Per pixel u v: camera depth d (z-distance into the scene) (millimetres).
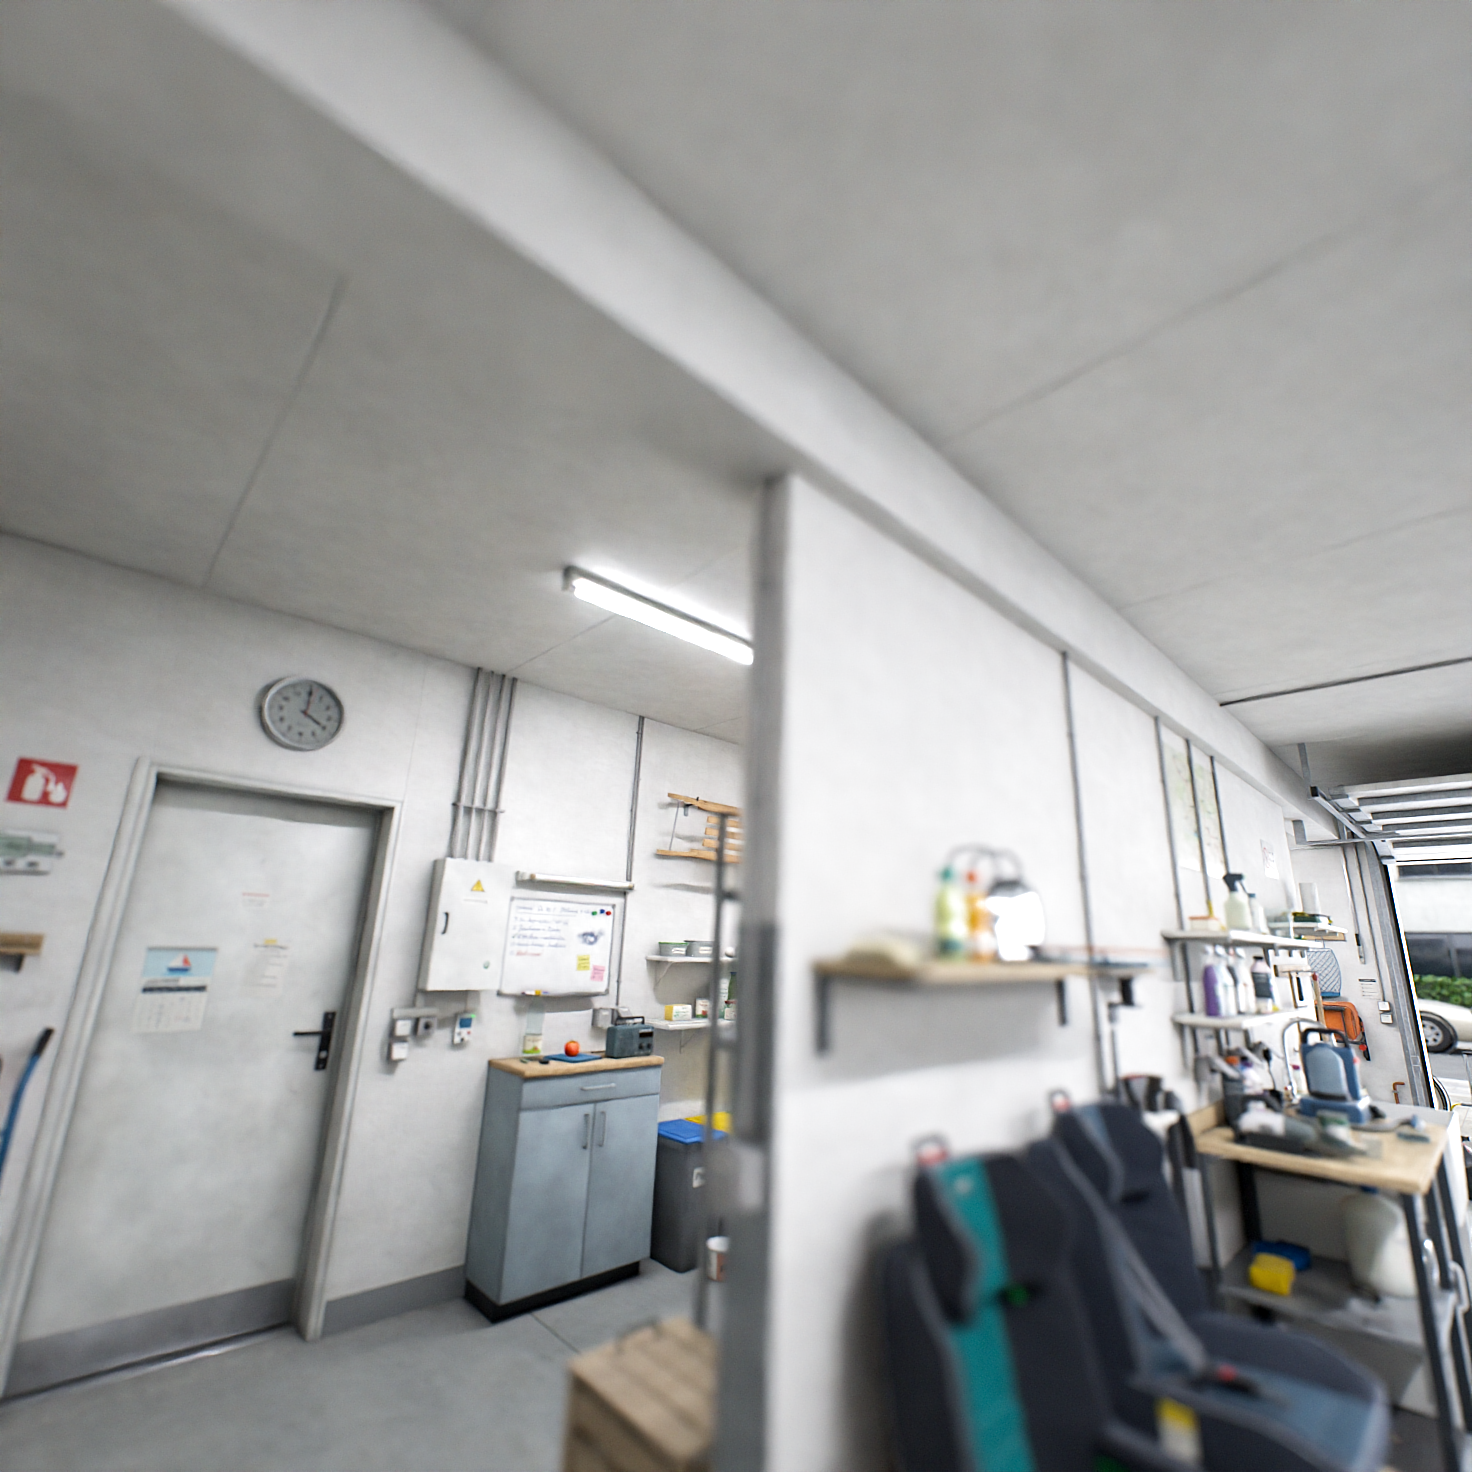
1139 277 1340
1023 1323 1234
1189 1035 2593
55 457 1979
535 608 2801
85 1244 2346
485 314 1142
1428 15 945
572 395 1308
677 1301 2979
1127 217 1231
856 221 1258
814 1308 1141
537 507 2139
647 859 3974
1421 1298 1915
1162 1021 2427
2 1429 2046
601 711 3930
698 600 2686
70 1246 2321
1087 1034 2004
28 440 1911
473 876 3154
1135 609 2626
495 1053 3214
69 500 2182
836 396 1545
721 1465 1089
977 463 1874
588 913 3650
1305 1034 2844
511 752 3519
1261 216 1219
